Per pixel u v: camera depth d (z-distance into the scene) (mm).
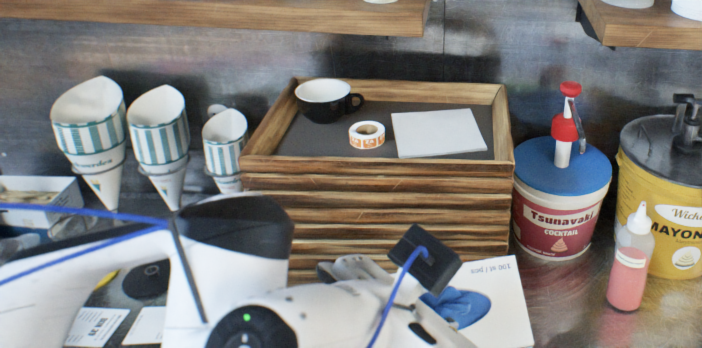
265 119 1014
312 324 438
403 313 551
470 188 969
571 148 1321
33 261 506
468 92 1209
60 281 507
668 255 1207
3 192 1257
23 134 1263
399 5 906
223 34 1203
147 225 512
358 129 1047
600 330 1101
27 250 513
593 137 1397
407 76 1282
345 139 1044
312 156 924
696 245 1190
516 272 775
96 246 477
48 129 1263
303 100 1044
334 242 997
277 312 427
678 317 1146
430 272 596
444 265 599
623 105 1364
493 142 1078
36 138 1270
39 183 1263
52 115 1131
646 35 927
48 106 1239
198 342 443
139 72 1223
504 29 1252
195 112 1275
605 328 1106
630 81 1337
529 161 1257
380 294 545
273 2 869
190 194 1359
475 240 1030
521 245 1286
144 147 1149
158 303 1071
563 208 1175
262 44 1220
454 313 710
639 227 1071
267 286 503
